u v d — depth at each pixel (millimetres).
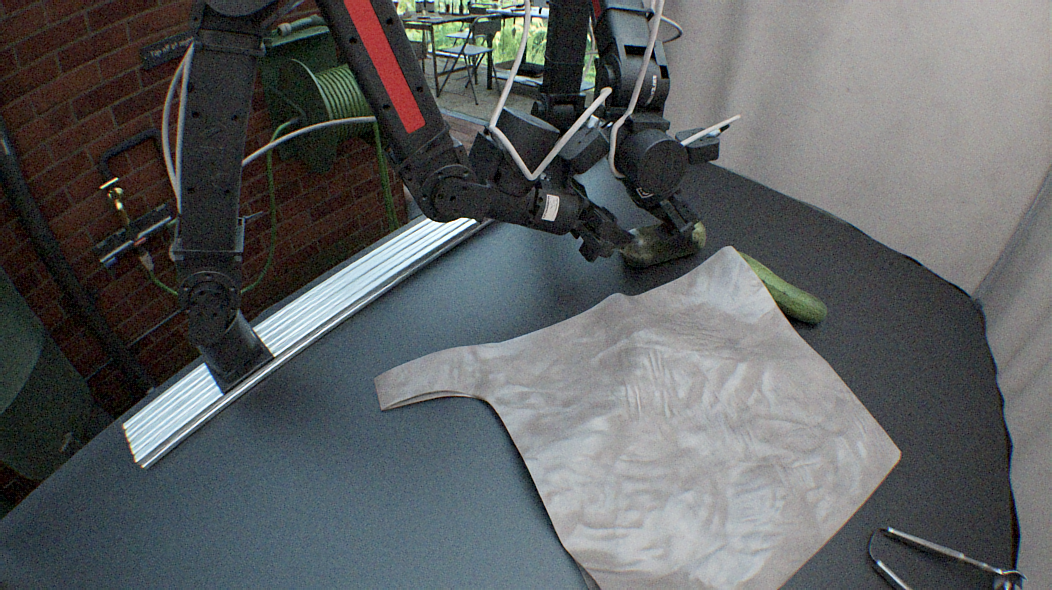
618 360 429
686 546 297
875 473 327
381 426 378
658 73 399
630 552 298
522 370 428
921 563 248
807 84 636
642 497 327
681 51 761
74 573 194
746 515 311
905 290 570
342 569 275
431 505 325
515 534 311
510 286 531
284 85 1107
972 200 503
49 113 600
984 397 391
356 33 252
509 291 524
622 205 690
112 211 894
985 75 382
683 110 836
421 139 333
